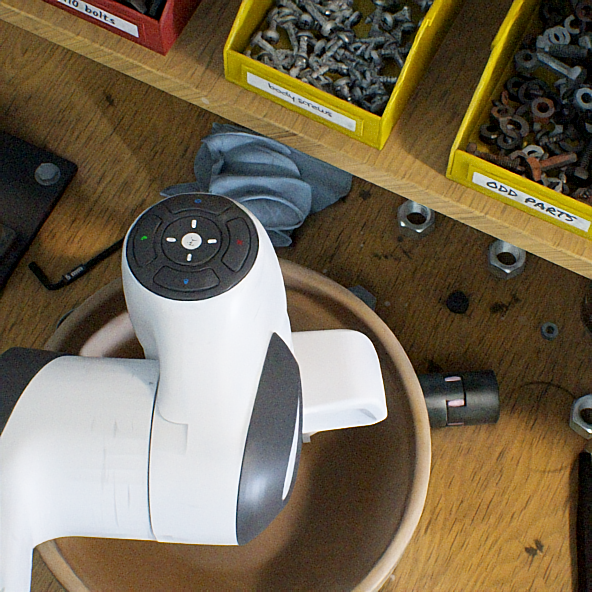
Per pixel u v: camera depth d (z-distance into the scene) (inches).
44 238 47.64
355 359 37.64
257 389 30.44
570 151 31.80
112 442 29.90
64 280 46.78
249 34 32.93
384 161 32.24
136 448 29.86
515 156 31.68
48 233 47.71
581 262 31.46
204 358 29.82
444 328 46.56
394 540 38.55
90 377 30.69
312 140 32.46
